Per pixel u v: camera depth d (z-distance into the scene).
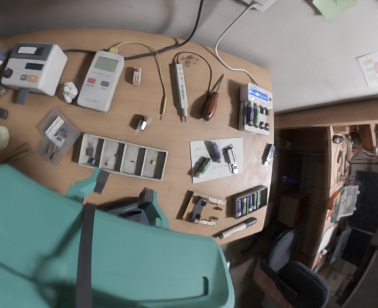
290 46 0.273
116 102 0.258
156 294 0.059
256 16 0.211
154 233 0.093
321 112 0.650
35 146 0.206
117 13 0.220
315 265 0.758
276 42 0.274
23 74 0.147
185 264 0.084
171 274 0.073
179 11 0.226
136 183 0.273
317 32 0.192
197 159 0.311
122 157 0.252
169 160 0.294
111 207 0.250
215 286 0.078
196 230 0.317
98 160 0.246
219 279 0.083
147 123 0.278
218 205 0.323
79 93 0.234
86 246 0.054
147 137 0.279
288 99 0.652
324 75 0.345
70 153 0.232
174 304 0.056
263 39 0.277
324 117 0.633
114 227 0.078
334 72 0.306
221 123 0.331
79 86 0.233
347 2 0.085
